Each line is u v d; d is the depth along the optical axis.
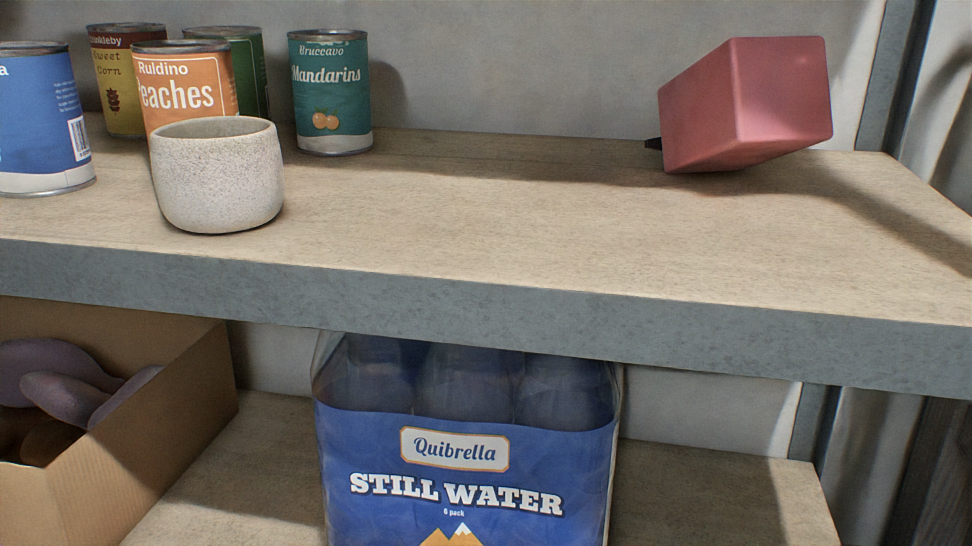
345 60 0.643
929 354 0.374
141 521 0.755
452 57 0.760
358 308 0.436
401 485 0.613
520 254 0.447
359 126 0.674
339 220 0.505
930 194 0.572
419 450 0.594
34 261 0.475
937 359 0.374
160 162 0.451
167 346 0.922
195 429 0.842
